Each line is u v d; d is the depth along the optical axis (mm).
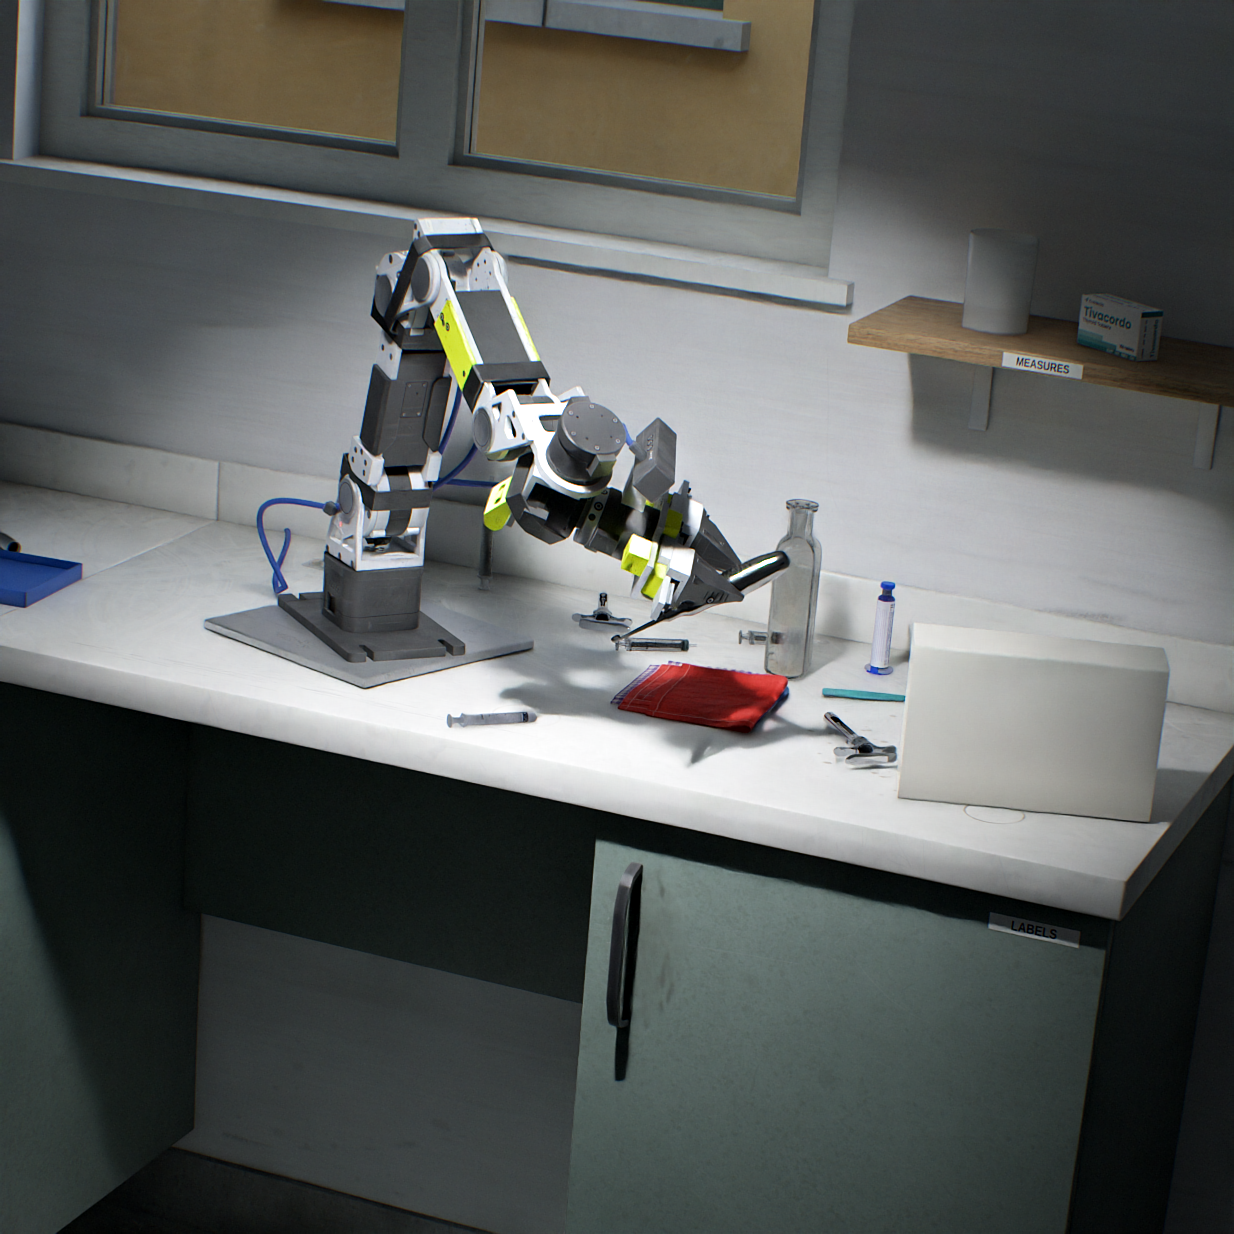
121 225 3705
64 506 3759
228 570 3563
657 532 2973
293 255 3634
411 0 3552
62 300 3762
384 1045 3891
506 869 3689
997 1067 2999
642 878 3079
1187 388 3096
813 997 3048
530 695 3234
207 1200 4049
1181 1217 3568
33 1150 3637
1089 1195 3089
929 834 2949
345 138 3649
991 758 3013
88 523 3699
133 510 3765
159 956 3836
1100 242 3290
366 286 3612
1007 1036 2986
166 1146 3951
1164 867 3108
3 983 3502
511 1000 3807
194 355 3718
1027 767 3013
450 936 3742
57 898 3578
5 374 3820
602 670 3330
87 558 3565
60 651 3246
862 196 3370
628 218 3532
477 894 3713
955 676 2989
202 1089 4010
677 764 3074
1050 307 3329
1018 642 3017
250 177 3688
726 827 3009
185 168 3715
